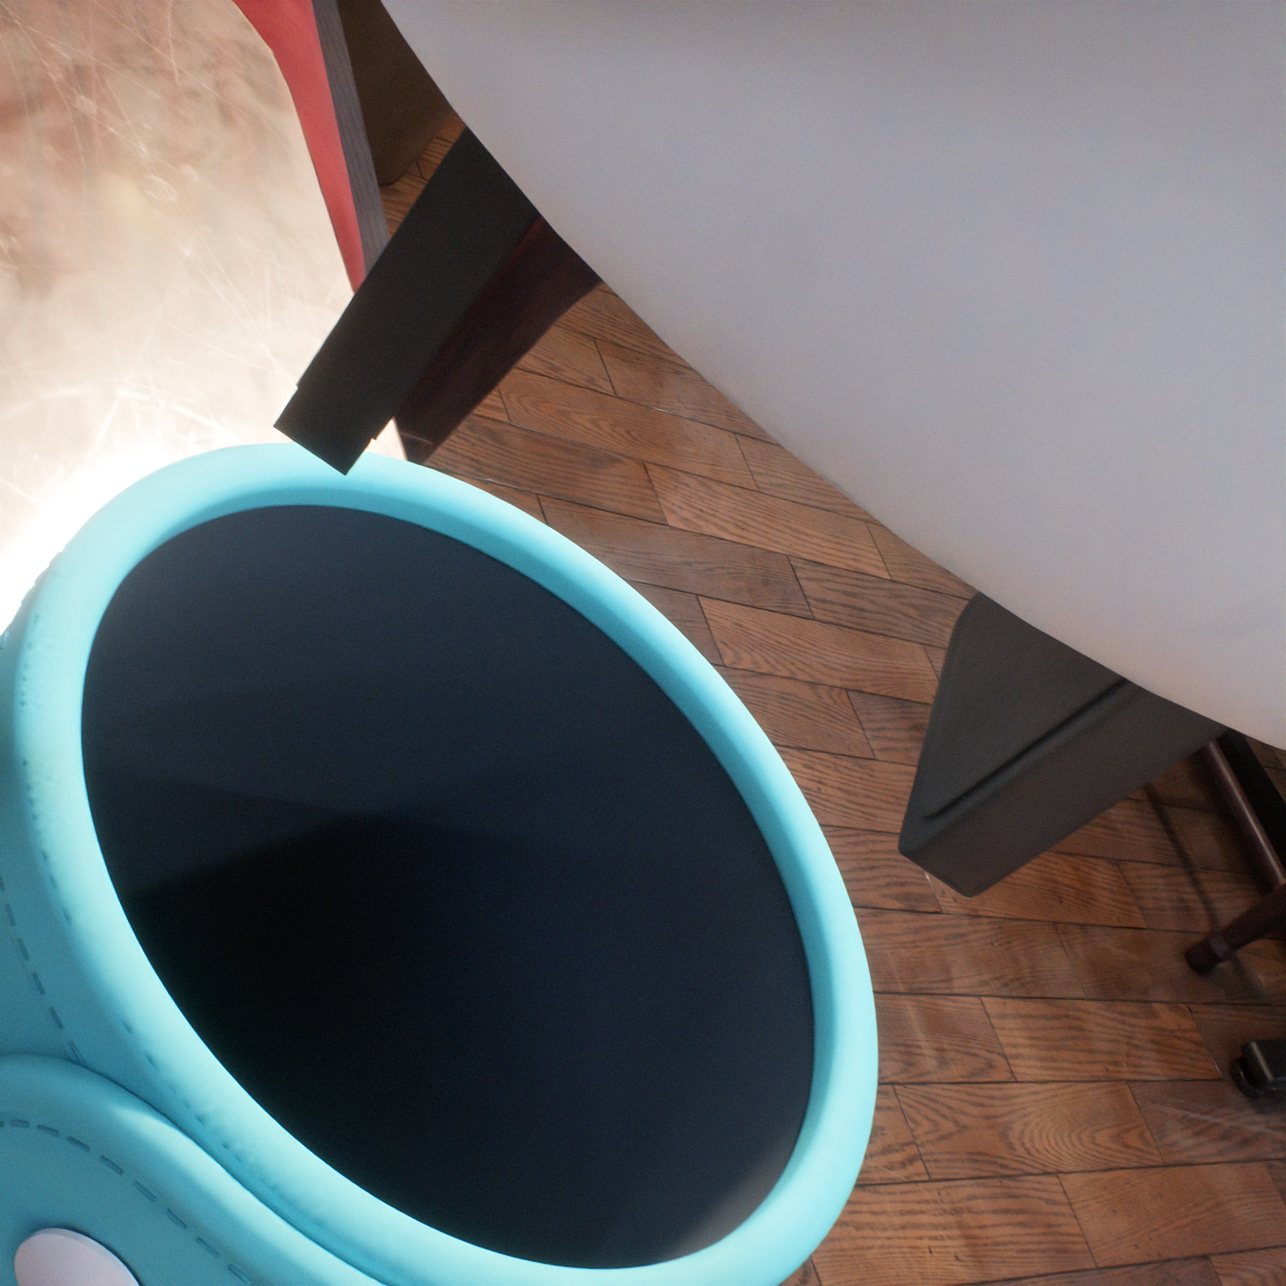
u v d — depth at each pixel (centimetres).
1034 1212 144.1
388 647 19.1
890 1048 145.1
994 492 6.0
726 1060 17.9
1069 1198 147.8
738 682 161.7
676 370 187.3
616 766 19.2
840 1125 15.9
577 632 18.7
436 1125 21.4
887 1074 143.0
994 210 5.3
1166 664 6.5
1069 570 6.2
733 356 6.2
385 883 21.1
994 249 5.4
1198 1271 152.5
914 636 185.2
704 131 5.6
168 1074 12.2
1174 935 182.1
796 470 190.4
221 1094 12.3
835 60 5.3
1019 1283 138.2
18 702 13.3
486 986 20.8
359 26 157.8
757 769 18.3
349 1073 22.3
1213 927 187.8
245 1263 12.1
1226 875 196.0
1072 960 168.3
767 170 5.6
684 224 5.9
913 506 6.3
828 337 5.9
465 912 20.8
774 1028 17.5
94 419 33.9
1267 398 5.4
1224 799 206.3
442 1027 21.3
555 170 6.1
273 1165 12.3
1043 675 9.2
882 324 5.7
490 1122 20.7
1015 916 166.8
